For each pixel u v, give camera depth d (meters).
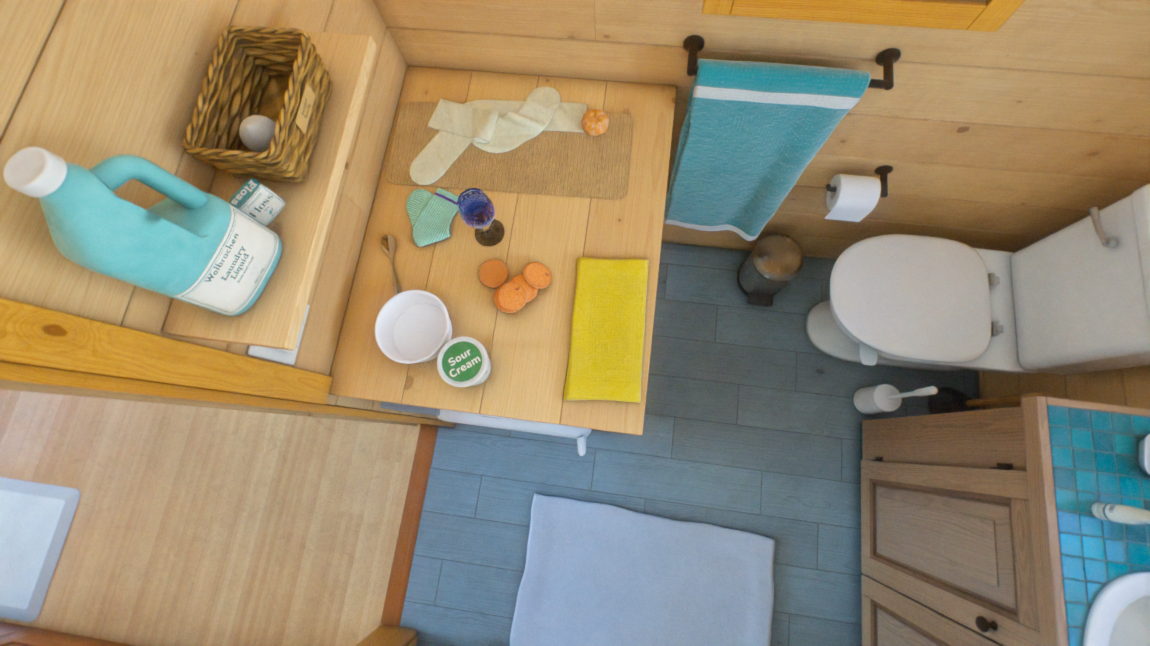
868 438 1.700
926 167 1.317
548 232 1.067
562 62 1.119
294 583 1.767
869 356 1.446
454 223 1.084
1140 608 1.013
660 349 1.902
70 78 0.503
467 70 1.181
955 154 1.251
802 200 1.561
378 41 1.059
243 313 0.633
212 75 0.626
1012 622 1.017
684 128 1.151
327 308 0.985
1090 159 1.204
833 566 1.689
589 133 1.093
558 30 1.032
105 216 0.446
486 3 0.990
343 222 1.006
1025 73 0.985
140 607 1.774
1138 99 1.011
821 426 1.803
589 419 0.966
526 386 0.988
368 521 1.806
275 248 0.633
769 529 1.727
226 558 1.800
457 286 1.048
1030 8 0.853
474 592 1.726
